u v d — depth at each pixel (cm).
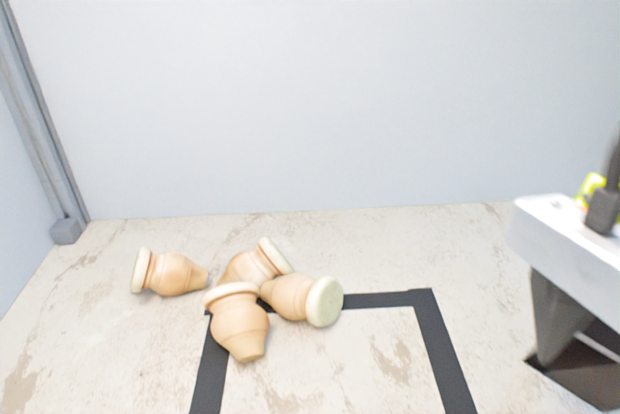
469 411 47.9
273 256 62.1
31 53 65.9
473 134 77.1
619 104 74.6
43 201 75.4
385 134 76.6
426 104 73.6
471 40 67.6
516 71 70.7
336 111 73.8
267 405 49.7
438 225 79.6
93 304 64.6
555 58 69.6
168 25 64.6
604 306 14.4
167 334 59.4
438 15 65.3
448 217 81.6
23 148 70.4
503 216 81.2
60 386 52.1
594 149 79.8
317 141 76.9
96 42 65.5
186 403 50.1
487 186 83.6
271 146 77.1
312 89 71.4
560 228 16.1
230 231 80.2
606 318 14.4
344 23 65.6
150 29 64.8
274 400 50.2
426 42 67.6
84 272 71.1
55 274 70.8
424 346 56.3
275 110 73.3
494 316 60.2
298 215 84.0
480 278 67.0
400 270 69.4
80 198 80.7
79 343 58.1
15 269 66.3
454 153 79.2
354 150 78.2
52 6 62.1
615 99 74.1
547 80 71.7
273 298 58.8
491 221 80.0
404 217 82.2
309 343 57.5
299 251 74.5
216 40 66.3
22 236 68.8
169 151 76.8
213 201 83.2
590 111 75.2
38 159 72.2
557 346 25.3
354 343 57.2
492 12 65.2
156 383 52.5
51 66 67.2
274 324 60.6
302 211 85.1
